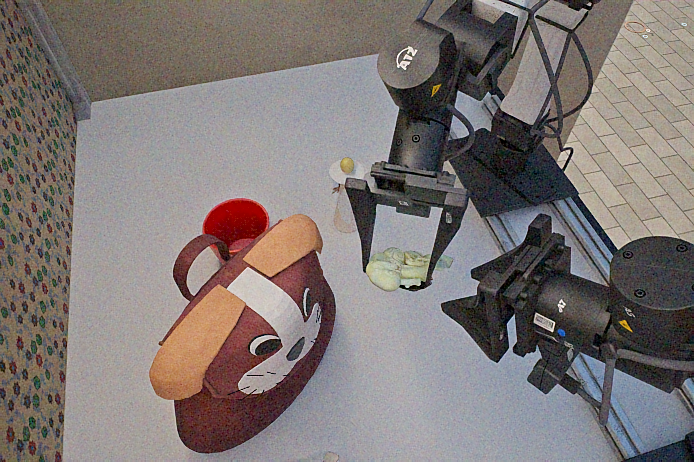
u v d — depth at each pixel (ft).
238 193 3.144
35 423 2.068
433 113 1.629
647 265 1.035
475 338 1.551
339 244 2.917
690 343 1.044
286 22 4.361
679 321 0.985
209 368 1.597
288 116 3.576
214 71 4.551
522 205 2.945
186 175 3.232
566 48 2.232
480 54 1.614
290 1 4.222
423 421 2.325
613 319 1.129
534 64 2.405
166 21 4.081
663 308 0.966
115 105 3.636
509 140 2.781
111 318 2.627
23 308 2.188
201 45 4.322
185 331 1.571
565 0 2.126
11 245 2.211
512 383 2.434
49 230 2.645
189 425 1.865
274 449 2.248
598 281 2.779
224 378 1.662
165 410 2.348
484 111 3.607
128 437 2.275
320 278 1.978
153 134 3.457
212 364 1.593
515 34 1.697
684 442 2.163
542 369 1.515
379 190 1.702
